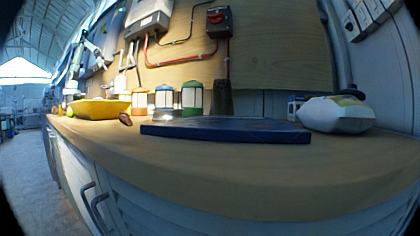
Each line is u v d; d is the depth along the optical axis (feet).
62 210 1.560
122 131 0.589
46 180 2.179
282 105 1.875
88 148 0.402
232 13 1.786
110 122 0.936
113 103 1.097
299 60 1.545
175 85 2.169
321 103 0.610
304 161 0.262
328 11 1.221
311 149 0.343
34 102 9.013
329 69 1.398
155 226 0.394
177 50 2.129
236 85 1.857
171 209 0.342
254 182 0.204
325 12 1.324
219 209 0.225
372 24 0.455
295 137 0.415
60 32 5.382
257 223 0.262
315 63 1.467
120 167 0.317
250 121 0.769
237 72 1.840
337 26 1.207
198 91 1.499
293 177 0.199
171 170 0.253
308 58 1.496
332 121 0.504
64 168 1.077
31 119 8.456
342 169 0.184
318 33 1.385
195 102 1.485
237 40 1.803
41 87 10.416
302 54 1.520
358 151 0.252
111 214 0.525
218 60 1.915
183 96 1.505
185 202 0.249
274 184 0.193
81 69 3.037
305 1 1.358
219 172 0.238
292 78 1.603
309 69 1.508
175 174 0.250
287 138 0.421
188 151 0.358
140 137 0.492
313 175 0.192
